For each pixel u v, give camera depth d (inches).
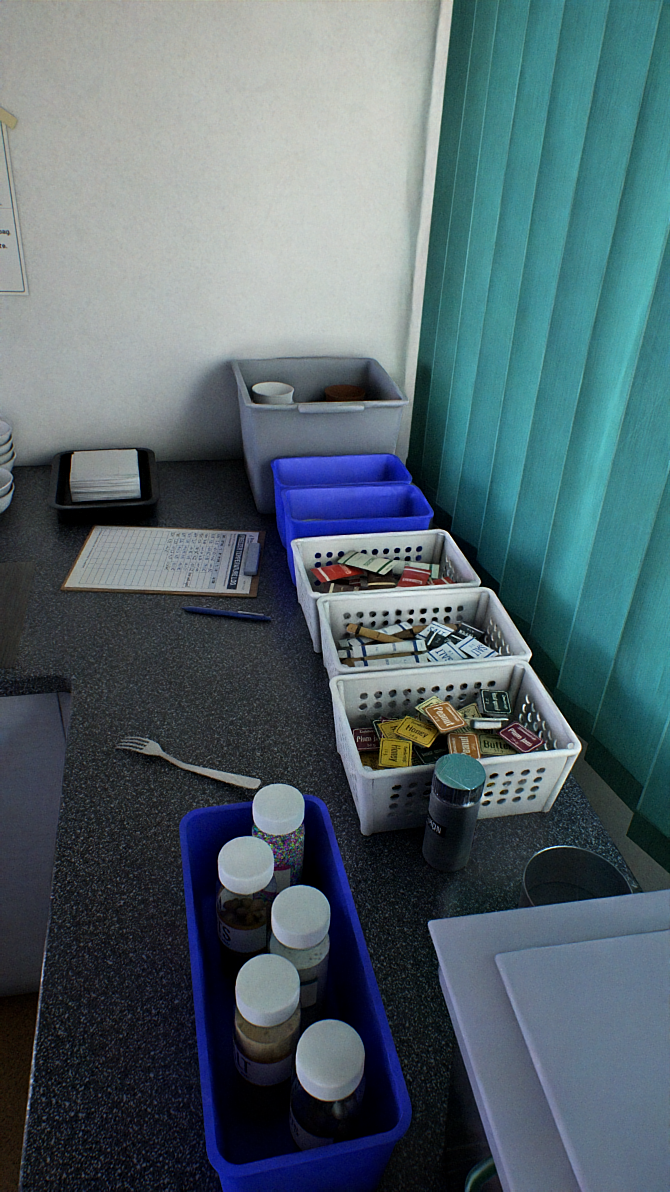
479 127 53.84
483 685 41.29
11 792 50.14
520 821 37.86
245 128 57.83
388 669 40.13
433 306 64.69
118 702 43.44
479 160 52.41
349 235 63.04
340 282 64.80
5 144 55.46
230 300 63.91
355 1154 22.36
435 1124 26.77
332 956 30.35
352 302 65.83
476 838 36.89
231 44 55.03
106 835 36.01
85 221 59.01
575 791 39.63
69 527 59.15
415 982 30.91
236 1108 26.73
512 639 43.52
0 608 50.11
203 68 55.45
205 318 64.27
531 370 48.83
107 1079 27.44
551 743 38.25
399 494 55.81
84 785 38.40
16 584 52.44
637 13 35.91
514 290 50.47
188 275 62.33
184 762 39.97
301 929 25.29
